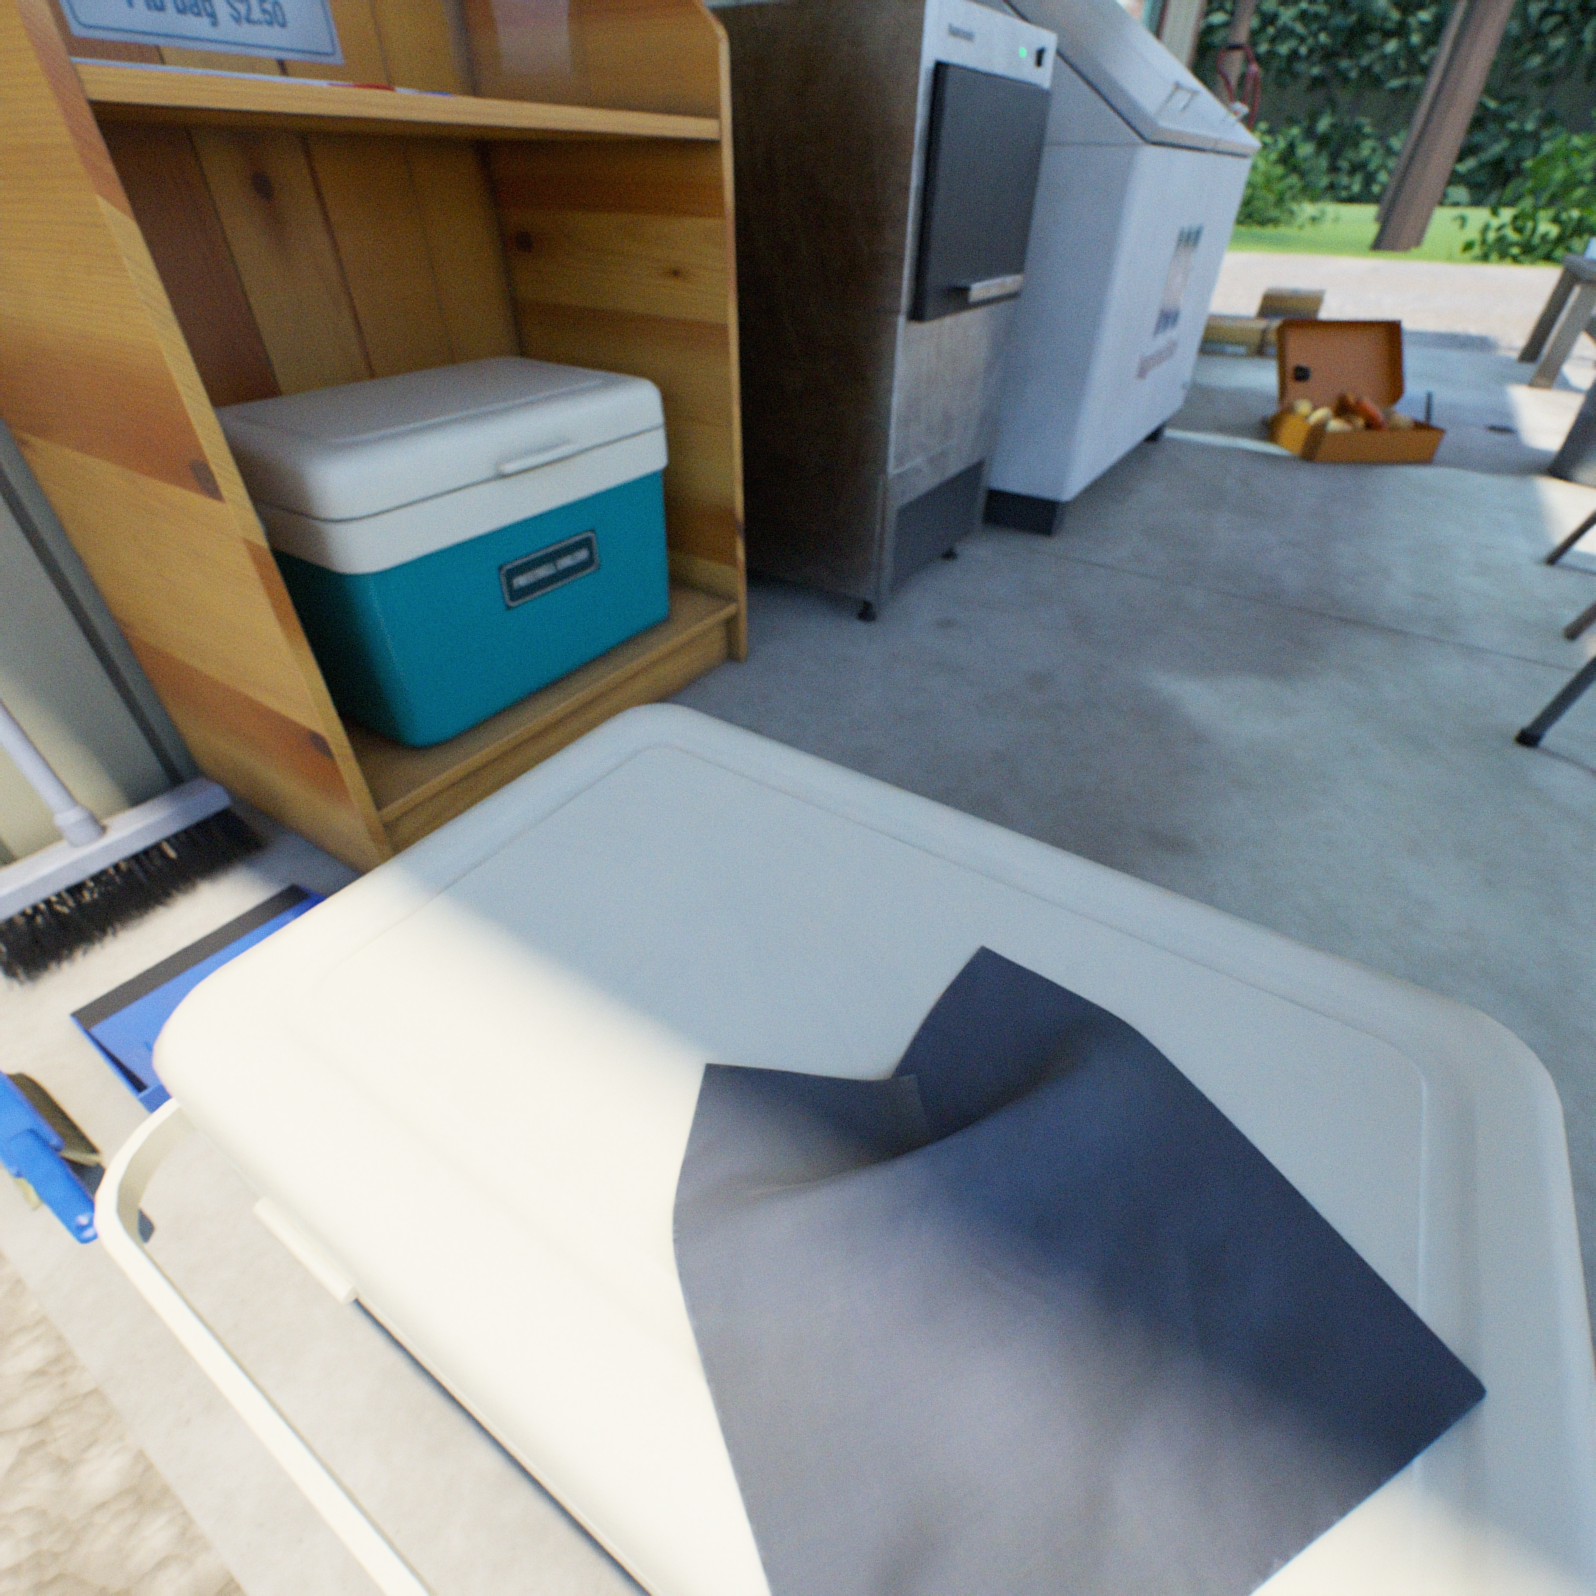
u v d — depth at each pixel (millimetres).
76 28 810
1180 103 1791
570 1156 335
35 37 503
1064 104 1514
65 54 516
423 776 974
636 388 1083
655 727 595
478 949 423
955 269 1276
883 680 1413
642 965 416
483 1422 343
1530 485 2385
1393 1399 271
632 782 541
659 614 1291
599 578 1147
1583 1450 264
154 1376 588
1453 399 3327
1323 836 1091
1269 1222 316
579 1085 361
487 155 1196
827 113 1141
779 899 456
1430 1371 277
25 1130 667
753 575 1774
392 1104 356
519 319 1324
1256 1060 376
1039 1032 385
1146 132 1480
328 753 850
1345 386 2713
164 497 743
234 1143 352
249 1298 629
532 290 1279
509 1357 281
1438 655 1516
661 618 1301
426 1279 300
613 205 1126
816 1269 293
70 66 519
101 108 612
